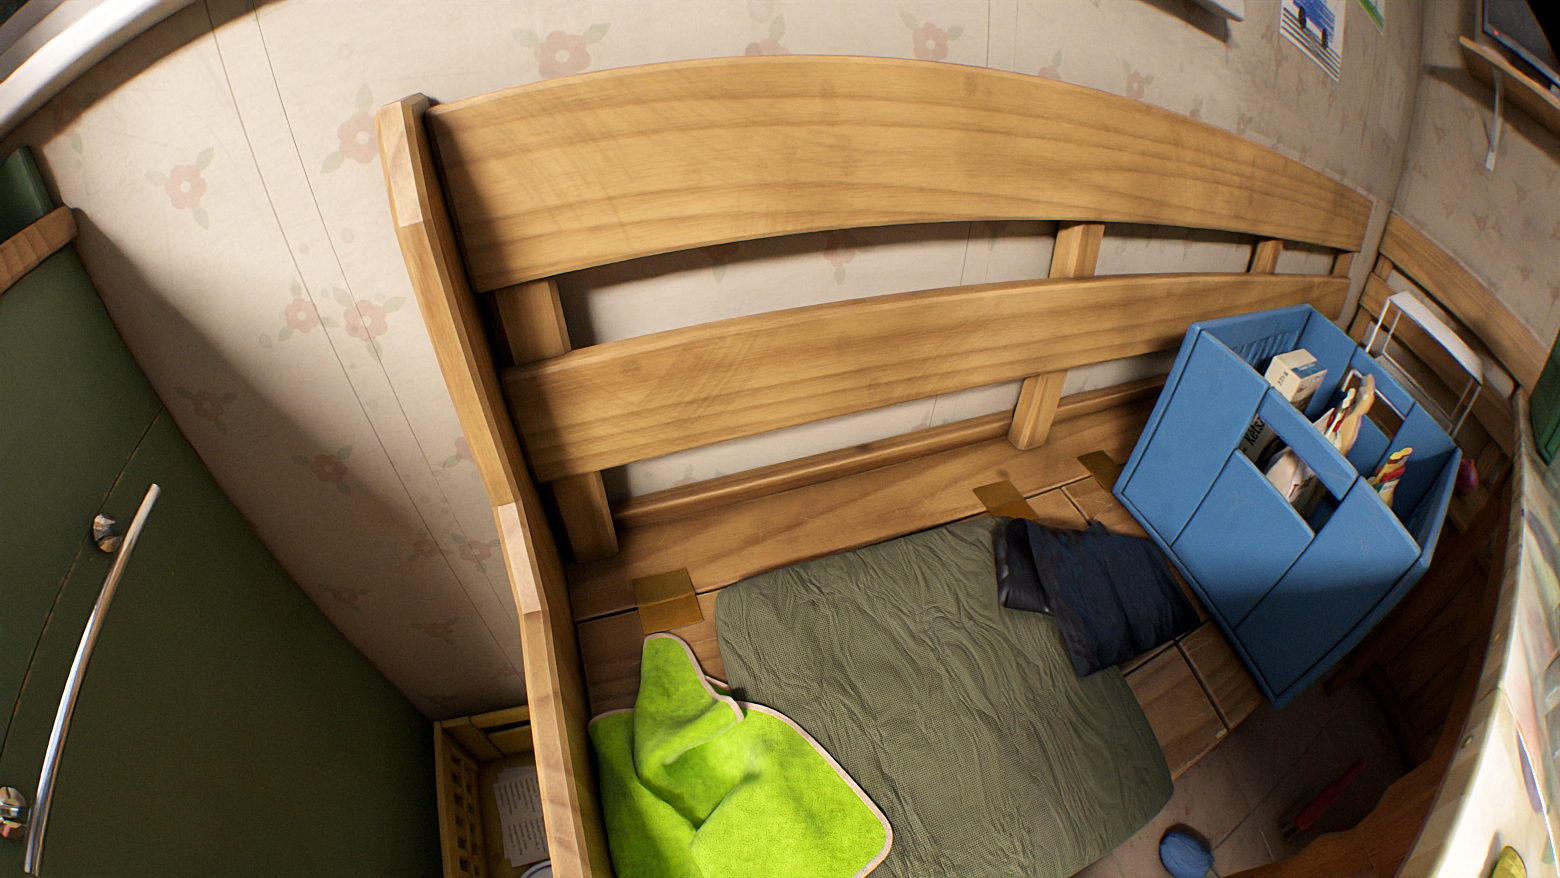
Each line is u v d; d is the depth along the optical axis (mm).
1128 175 331
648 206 315
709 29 280
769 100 280
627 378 392
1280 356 360
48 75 143
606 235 322
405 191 238
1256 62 261
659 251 336
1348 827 368
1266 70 265
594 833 296
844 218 339
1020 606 377
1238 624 329
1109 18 264
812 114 289
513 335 365
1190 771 604
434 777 734
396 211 241
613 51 282
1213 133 298
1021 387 559
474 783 781
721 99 277
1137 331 452
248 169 273
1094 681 332
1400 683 413
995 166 322
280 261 323
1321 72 238
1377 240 463
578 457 428
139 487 319
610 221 317
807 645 399
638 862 312
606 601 491
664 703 401
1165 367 592
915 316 400
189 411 376
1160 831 559
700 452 531
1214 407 330
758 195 321
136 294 297
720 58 262
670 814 320
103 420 286
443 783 661
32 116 174
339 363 389
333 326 368
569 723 325
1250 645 313
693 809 333
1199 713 312
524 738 797
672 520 547
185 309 320
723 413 428
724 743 373
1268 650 291
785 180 316
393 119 225
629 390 399
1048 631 366
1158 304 432
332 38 234
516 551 359
